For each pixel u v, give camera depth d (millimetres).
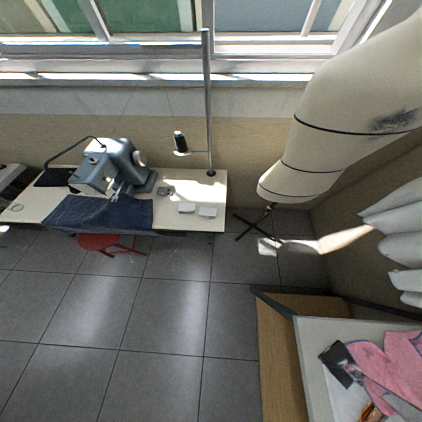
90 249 982
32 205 813
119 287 1245
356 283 1012
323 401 376
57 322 1125
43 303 1191
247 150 840
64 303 1189
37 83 553
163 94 584
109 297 1208
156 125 717
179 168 953
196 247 1418
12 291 1239
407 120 316
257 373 970
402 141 730
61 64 541
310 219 1562
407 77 252
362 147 397
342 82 280
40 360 1015
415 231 468
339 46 466
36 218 769
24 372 985
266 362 873
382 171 901
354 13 417
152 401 912
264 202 1490
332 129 355
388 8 368
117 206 700
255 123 680
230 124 691
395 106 286
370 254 934
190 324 1109
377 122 317
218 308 1159
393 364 386
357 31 431
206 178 904
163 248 1417
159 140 804
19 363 1008
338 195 1224
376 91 271
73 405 907
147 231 753
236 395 920
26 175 1233
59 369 991
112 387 944
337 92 293
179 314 1142
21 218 771
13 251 1420
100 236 1033
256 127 699
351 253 1066
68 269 1327
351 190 1105
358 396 379
